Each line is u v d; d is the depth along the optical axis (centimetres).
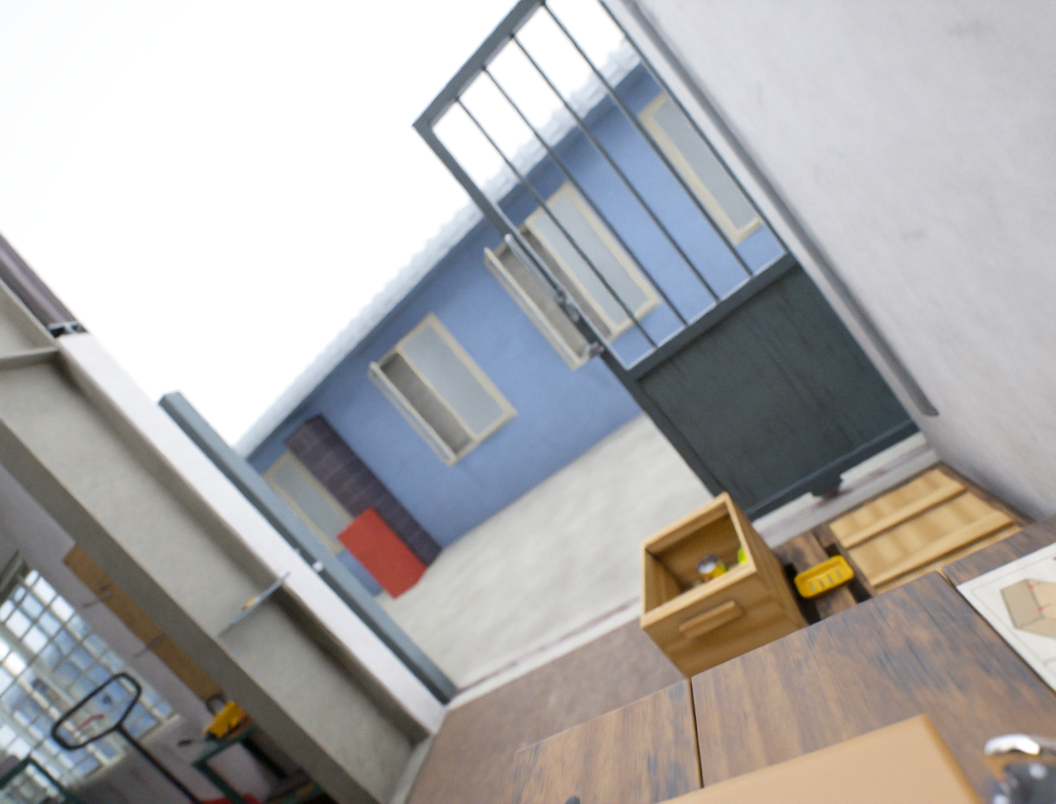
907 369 121.4
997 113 46.9
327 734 193.5
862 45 57.1
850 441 162.7
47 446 176.8
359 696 213.6
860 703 24.1
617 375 170.4
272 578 206.9
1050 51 38.1
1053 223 50.0
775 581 116.3
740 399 166.1
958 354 90.7
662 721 31.8
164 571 183.2
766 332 157.6
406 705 216.4
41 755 314.8
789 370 158.9
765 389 163.3
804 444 166.2
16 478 170.8
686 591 152.8
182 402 219.8
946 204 63.9
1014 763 18.1
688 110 133.9
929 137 58.0
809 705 25.9
